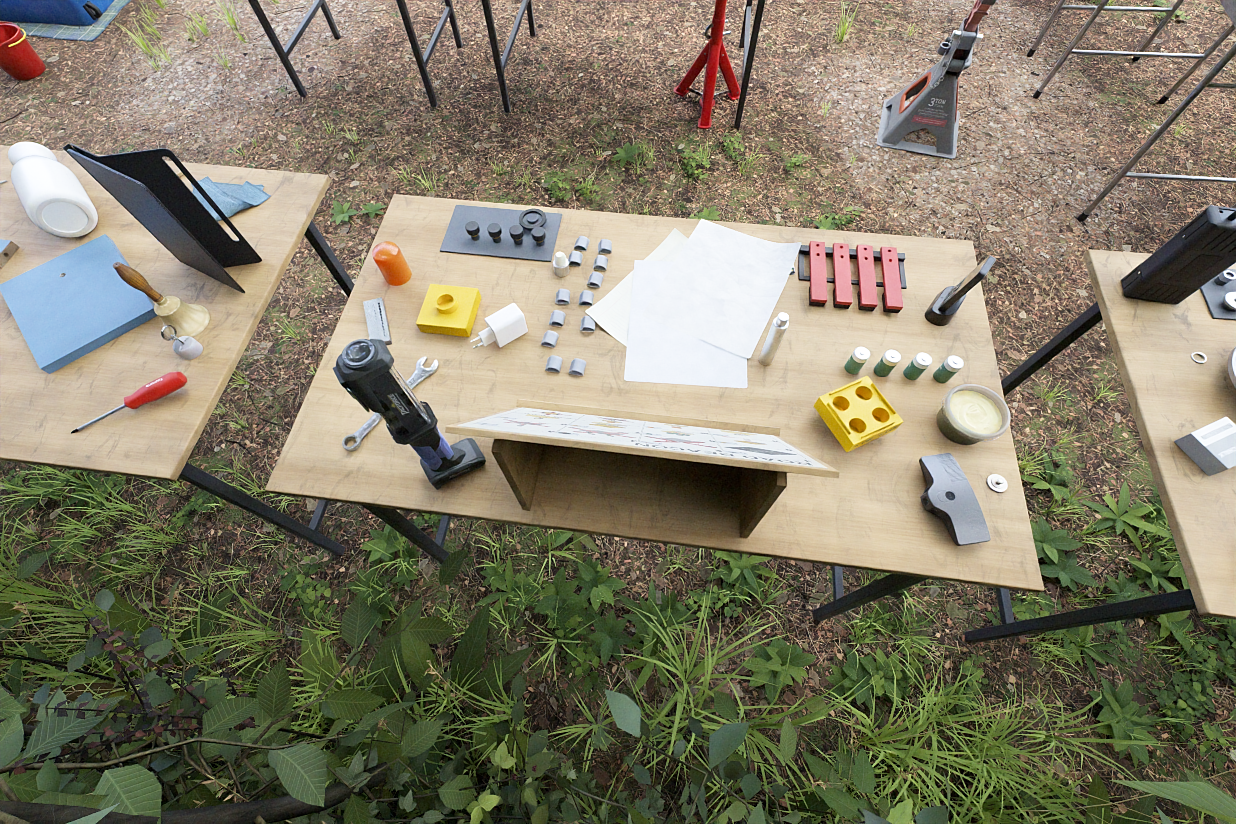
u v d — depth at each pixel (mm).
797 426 937
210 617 1474
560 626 1495
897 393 961
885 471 897
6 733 887
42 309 1060
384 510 1107
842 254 1078
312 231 1326
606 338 1026
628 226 1151
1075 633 1471
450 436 942
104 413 977
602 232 1145
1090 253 1091
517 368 1001
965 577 821
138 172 923
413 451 931
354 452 933
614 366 998
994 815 1252
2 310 1083
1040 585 814
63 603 1576
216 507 1693
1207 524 849
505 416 783
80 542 1612
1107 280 1060
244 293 1091
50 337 1030
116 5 2938
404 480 908
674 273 1088
